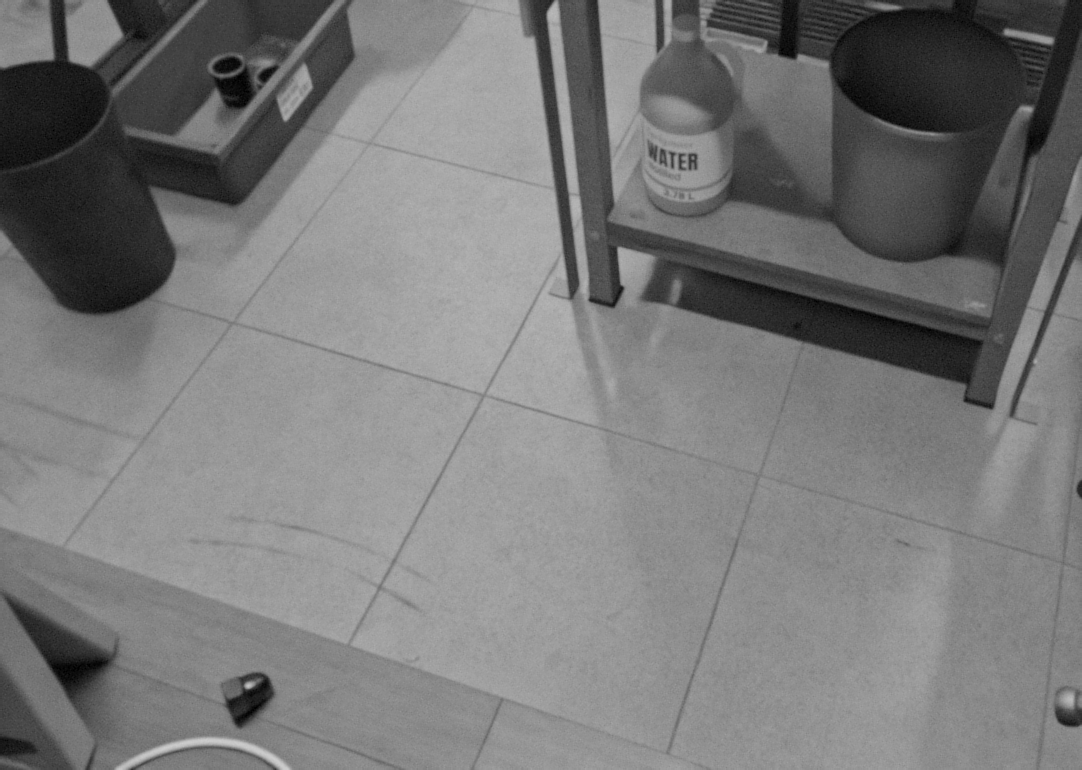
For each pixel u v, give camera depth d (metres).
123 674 0.516
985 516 1.639
